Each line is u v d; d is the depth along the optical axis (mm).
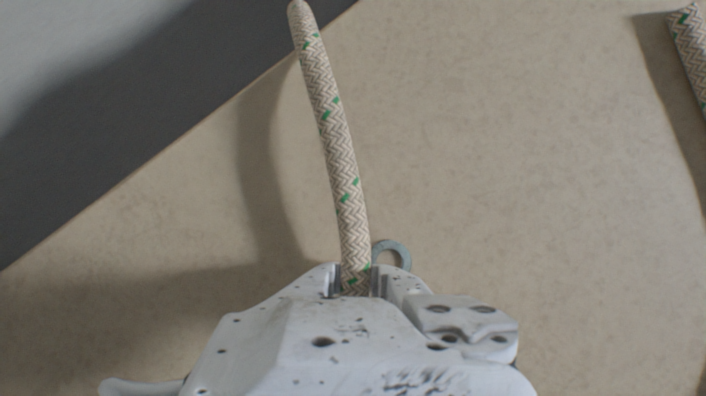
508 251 191
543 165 192
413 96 193
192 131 194
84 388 192
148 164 194
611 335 189
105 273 193
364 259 167
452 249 191
